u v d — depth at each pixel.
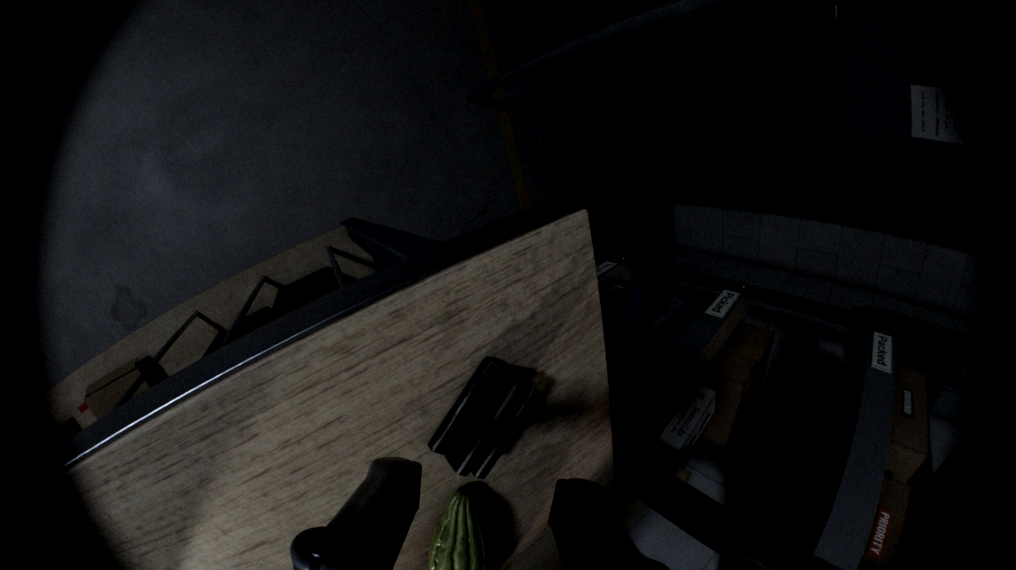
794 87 0.933
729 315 0.528
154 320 0.483
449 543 0.130
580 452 0.210
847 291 0.956
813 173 1.036
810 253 1.115
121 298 0.500
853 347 0.723
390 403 0.119
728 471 0.593
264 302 0.651
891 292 0.814
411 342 0.119
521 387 0.130
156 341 0.491
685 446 0.440
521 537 0.200
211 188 0.620
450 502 0.140
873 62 0.593
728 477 0.580
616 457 0.351
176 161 0.540
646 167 1.616
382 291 0.111
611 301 0.734
